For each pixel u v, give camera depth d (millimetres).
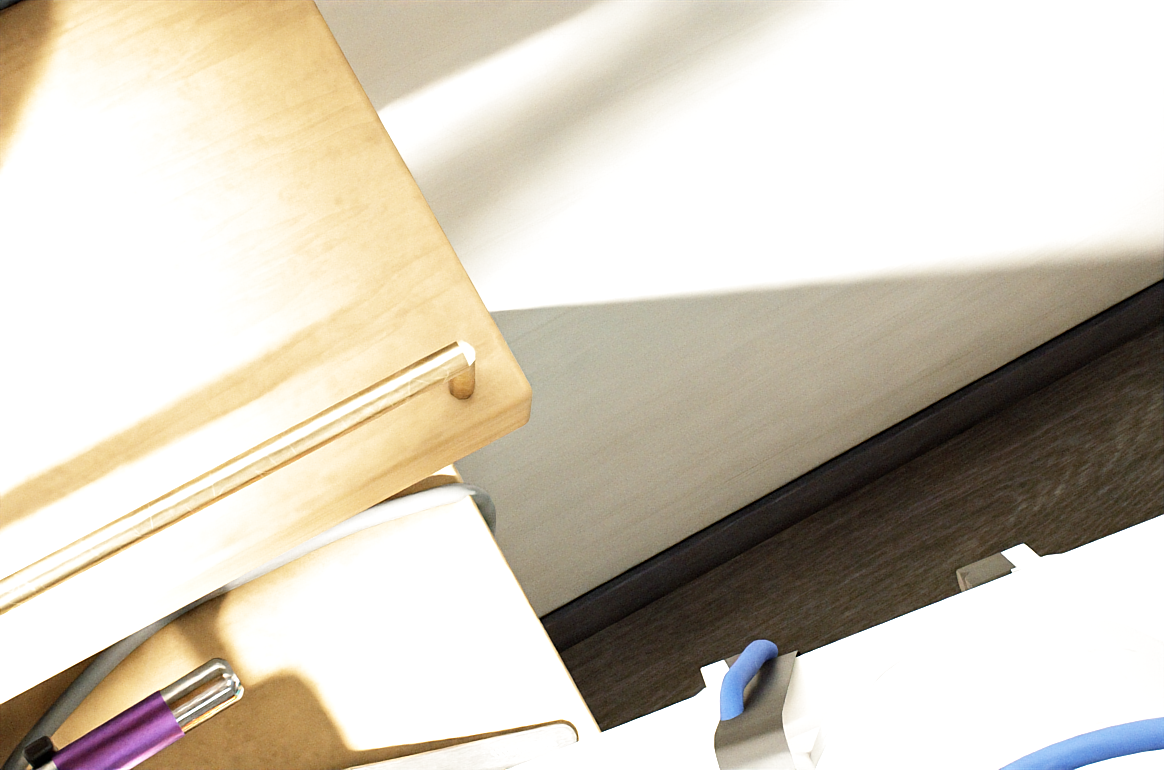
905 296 1335
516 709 900
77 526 563
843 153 1047
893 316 1362
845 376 1434
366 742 895
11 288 575
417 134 793
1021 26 1018
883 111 1024
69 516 564
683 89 881
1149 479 1759
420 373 549
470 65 766
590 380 1159
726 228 1056
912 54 978
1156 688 416
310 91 589
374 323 577
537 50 783
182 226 580
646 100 871
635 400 1235
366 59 724
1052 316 1592
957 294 1395
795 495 1643
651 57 838
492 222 901
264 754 892
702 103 904
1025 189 1263
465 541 913
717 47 861
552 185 899
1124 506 1754
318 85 589
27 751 772
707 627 1722
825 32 904
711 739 474
